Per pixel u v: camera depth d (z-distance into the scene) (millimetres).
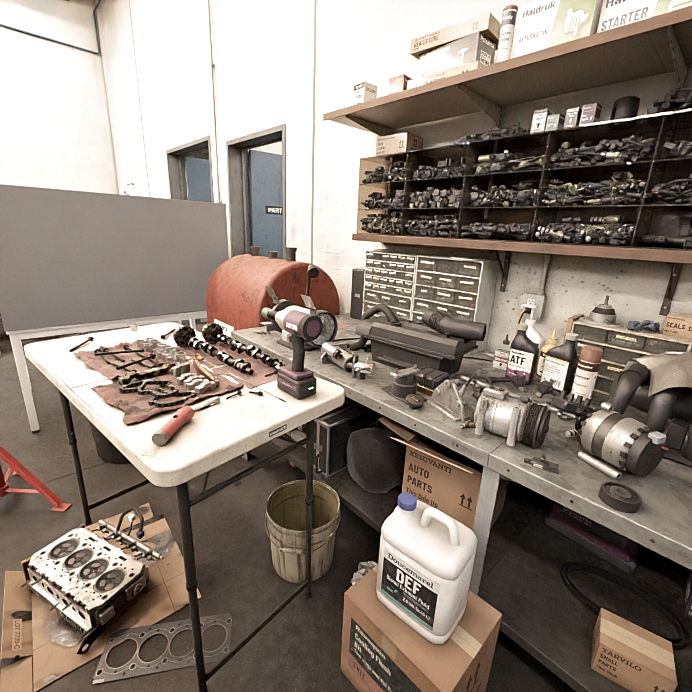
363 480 1589
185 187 4842
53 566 1381
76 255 2364
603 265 1502
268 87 2908
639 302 1437
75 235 2336
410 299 2234
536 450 1029
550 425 1172
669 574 1305
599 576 1285
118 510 1839
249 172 3696
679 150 1131
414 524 1038
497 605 1167
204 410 1020
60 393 1531
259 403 1076
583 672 996
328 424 1668
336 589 1485
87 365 1261
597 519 832
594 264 1524
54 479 2037
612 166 1296
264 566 1572
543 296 1647
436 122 1927
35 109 5544
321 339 1736
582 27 1189
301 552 1415
